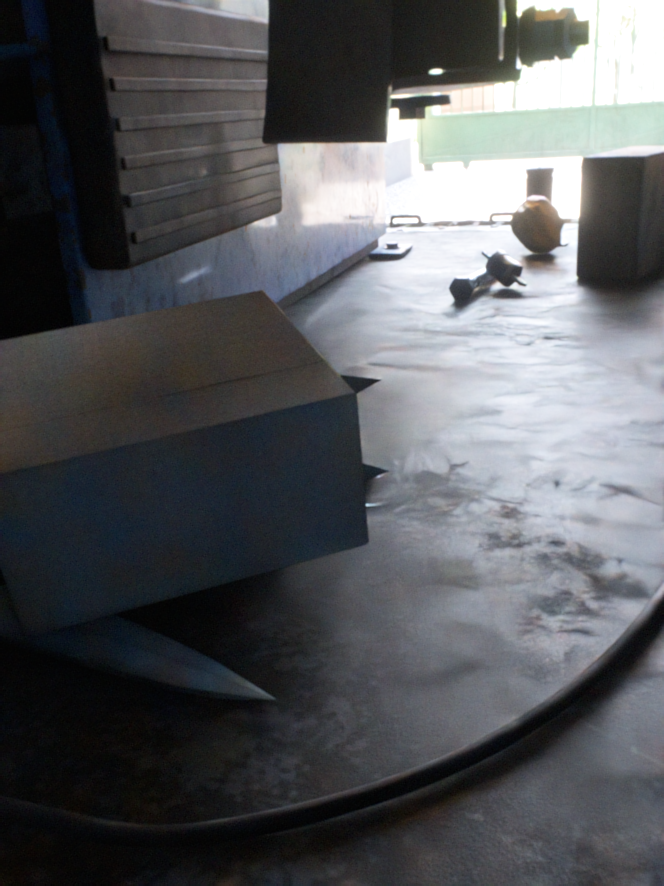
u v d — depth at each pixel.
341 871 0.239
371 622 0.353
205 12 0.614
